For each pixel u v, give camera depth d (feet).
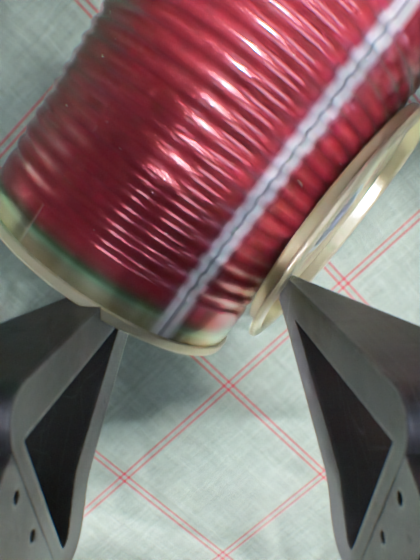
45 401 0.273
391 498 0.252
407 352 0.279
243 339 0.682
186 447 0.725
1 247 0.630
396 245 0.656
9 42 0.564
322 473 0.750
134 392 0.696
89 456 0.362
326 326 0.345
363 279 0.667
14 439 0.237
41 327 0.318
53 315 0.342
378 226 0.647
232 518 0.765
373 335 0.306
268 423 0.721
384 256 0.659
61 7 0.557
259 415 0.716
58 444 0.349
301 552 0.791
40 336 0.303
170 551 0.777
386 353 0.279
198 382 0.697
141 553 0.775
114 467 0.729
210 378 0.696
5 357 0.271
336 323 0.329
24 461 0.250
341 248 0.653
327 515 0.773
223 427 0.719
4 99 0.581
